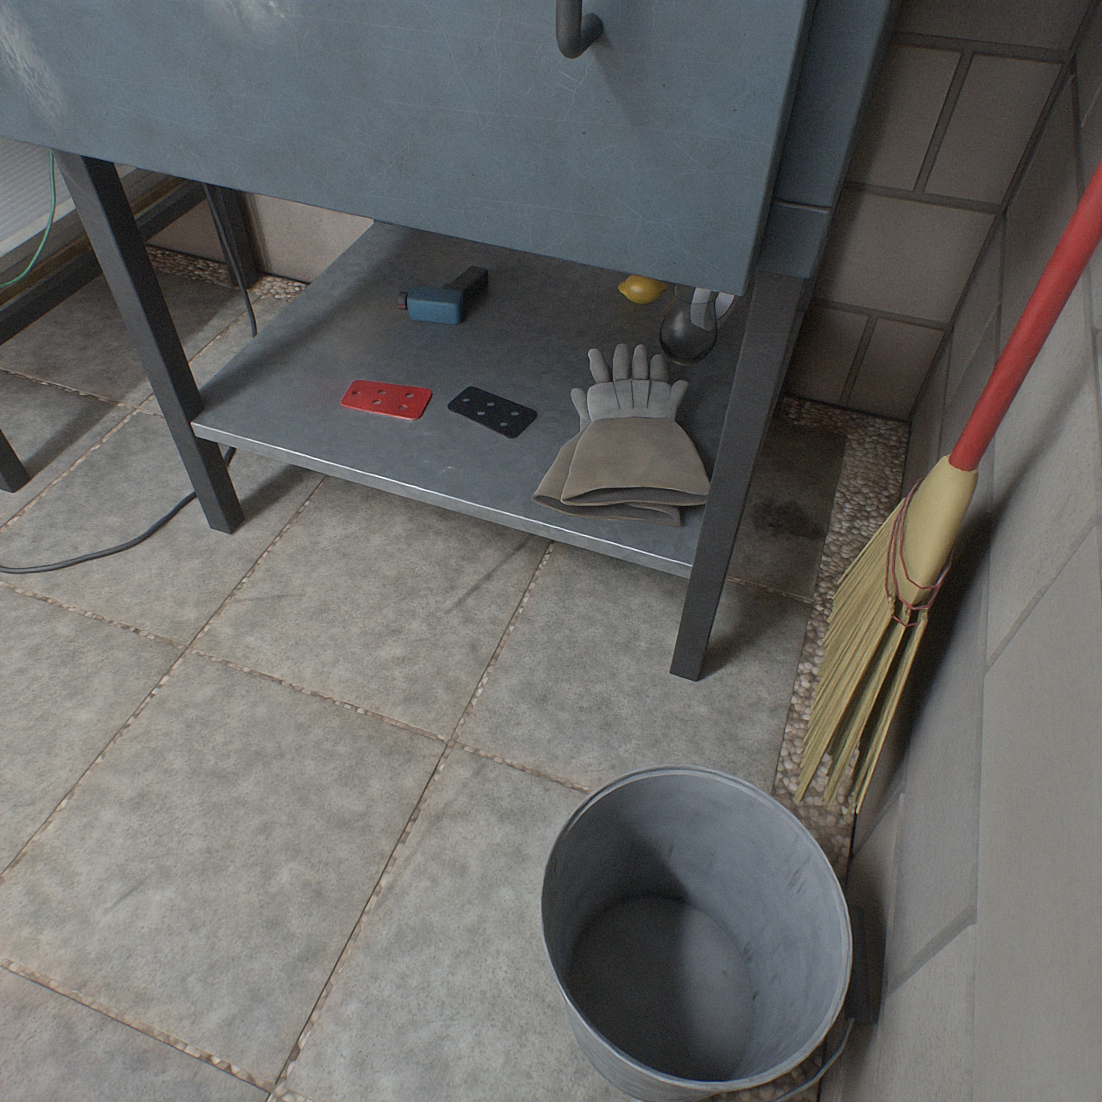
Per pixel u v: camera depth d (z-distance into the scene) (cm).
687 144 59.7
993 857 57.5
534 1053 87.2
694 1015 89.3
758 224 61.9
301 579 128.2
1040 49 110.9
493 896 97.4
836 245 136.7
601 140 61.6
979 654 73.6
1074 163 92.4
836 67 58.8
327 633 121.6
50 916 95.8
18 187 146.4
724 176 60.3
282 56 66.1
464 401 120.8
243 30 65.8
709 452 114.8
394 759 108.7
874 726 85.9
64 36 72.1
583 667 118.4
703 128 58.6
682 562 101.6
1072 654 54.2
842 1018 84.1
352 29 62.6
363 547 132.6
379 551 132.1
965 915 60.6
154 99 73.2
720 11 53.4
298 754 109.0
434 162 67.6
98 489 140.5
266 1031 88.3
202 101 71.5
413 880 98.5
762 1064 74.6
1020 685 61.5
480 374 125.7
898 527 81.1
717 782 80.7
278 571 129.2
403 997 90.4
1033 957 47.9
